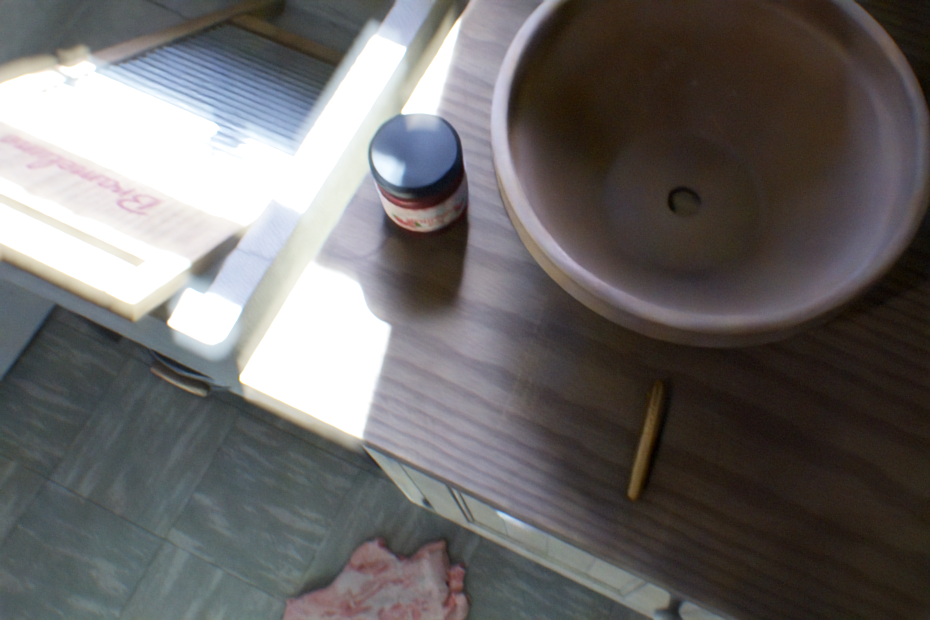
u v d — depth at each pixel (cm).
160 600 143.1
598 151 69.9
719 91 70.6
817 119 67.1
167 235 74.7
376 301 67.2
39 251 68.8
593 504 61.3
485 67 75.7
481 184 71.2
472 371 65.1
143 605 142.8
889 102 62.2
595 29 66.5
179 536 147.0
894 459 62.6
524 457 62.6
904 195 58.3
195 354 85.9
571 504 61.3
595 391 64.5
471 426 63.5
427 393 64.4
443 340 66.0
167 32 105.0
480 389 64.5
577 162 68.4
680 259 67.7
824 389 64.6
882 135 62.4
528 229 55.6
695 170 70.8
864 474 62.2
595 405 64.1
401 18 83.8
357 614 141.4
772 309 58.0
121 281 68.3
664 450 62.8
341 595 142.5
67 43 121.8
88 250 70.3
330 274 68.1
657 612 90.2
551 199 64.1
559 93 66.4
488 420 63.6
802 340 66.1
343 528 147.6
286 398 64.2
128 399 156.2
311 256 81.7
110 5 124.4
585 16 65.7
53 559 145.5
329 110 79.8
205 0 124.8
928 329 66.5
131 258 72.3
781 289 61.5
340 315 66.8
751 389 64.6
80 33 122.4
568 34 65.3
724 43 68.9
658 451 62.8
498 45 76.6
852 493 61.7
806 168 67.6
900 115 61.0
